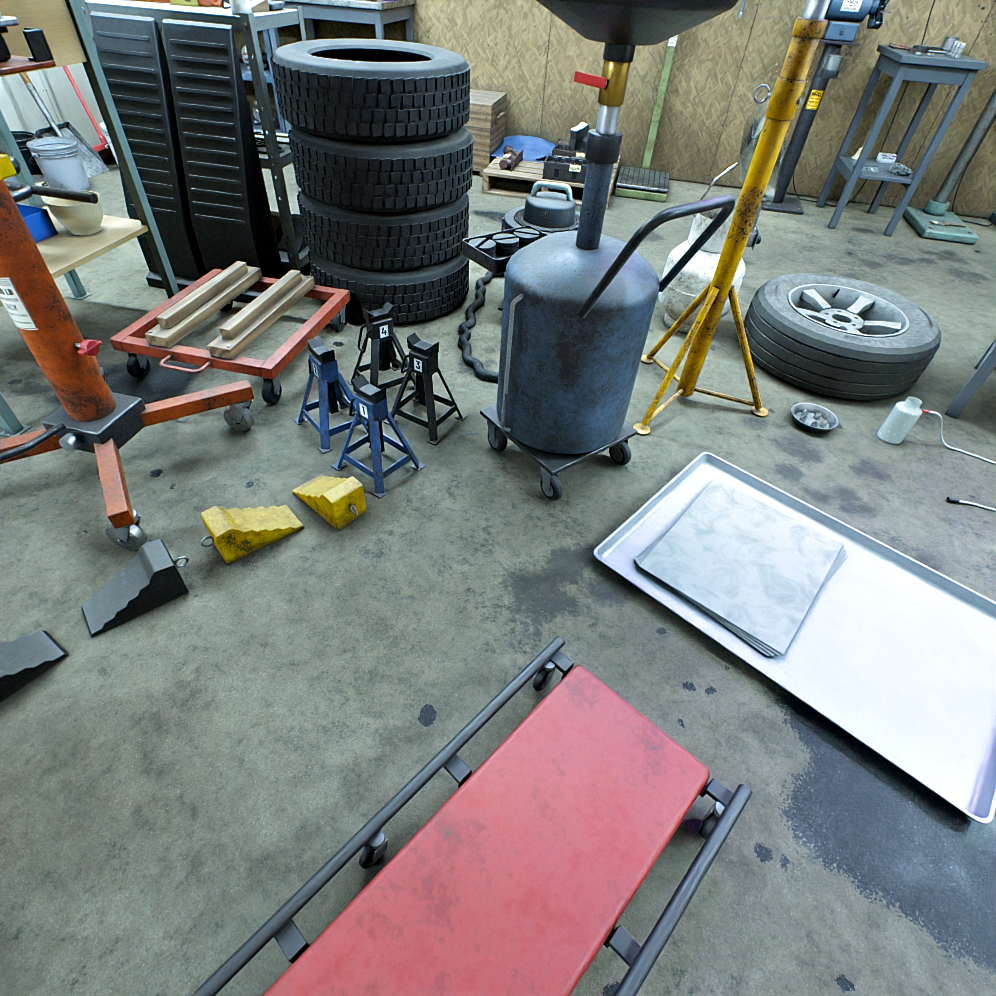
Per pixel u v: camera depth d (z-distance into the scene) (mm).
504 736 1140
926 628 1379
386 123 1805
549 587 1411
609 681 1238
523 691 1211
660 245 3108
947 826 1062
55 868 945
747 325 2251
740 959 905
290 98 1830
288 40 3992
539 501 1628
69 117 3588
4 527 1459
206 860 964
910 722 1204
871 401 2094
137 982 849
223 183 2132
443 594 1380
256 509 1487
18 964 857
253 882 945
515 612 1353
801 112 3375
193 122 2045
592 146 1176
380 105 1764
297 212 3185
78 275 2494
